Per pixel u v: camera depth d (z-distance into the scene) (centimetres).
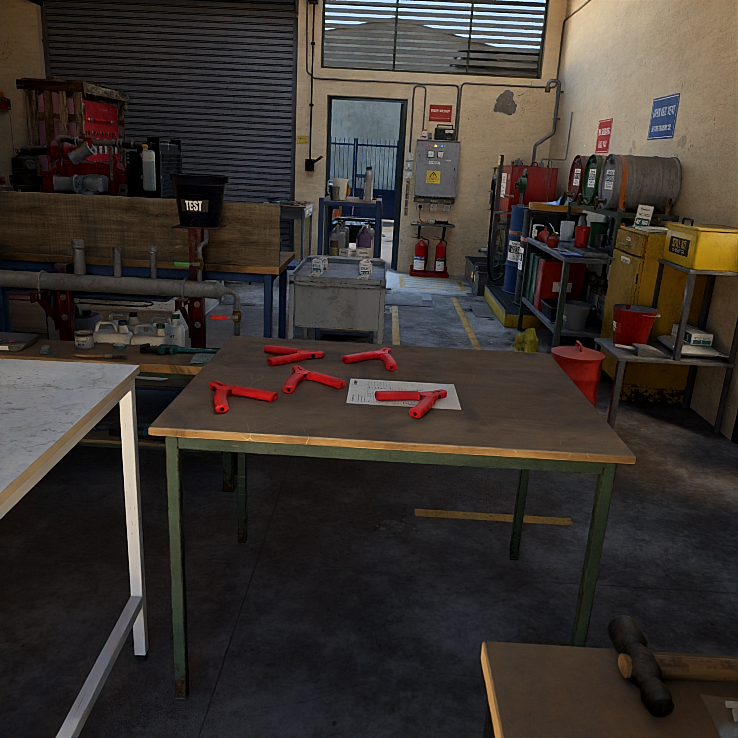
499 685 61.8
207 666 191.6
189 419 159.8
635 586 239.4
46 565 233.7
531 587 235.8
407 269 901.7
